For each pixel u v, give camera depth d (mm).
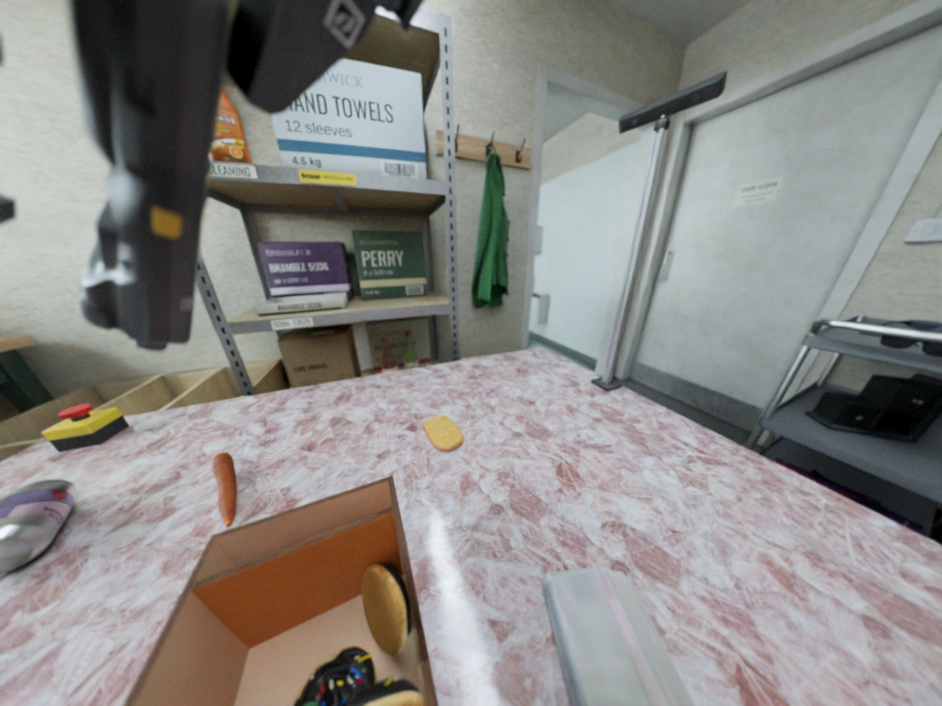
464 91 1046
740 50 1187
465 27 964
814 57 980
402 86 664
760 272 1329
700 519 306
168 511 323
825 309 1072
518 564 267
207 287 622
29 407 762
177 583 246
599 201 2138
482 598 238
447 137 716
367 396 628
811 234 1136
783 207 1208
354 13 96
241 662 187
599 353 2238
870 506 843
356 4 95
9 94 616
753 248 1341
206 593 163
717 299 1537
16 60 603
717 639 202
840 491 909
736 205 1378
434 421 505
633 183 1704
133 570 255
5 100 617
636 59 1292
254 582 178
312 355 895
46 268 754
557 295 2859
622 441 453
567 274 2656
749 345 1420
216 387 975
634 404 571
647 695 167
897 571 238
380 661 194
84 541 282
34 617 214
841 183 1031
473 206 1243
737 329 1463
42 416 735
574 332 2690
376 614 204
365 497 244
